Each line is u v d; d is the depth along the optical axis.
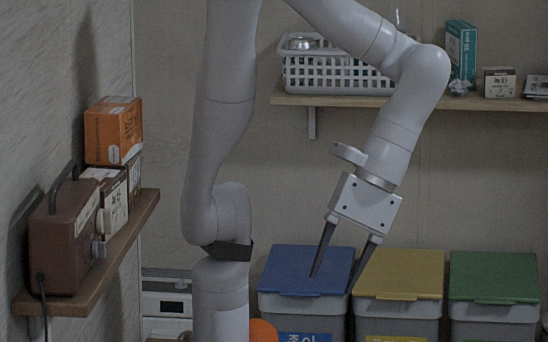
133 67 2.688
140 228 2.303
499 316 3.806
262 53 4.058
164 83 4.112
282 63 3.838
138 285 2.790
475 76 3.875
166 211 4.209
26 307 1.999
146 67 4.106
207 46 2.322
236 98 2.354
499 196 4.086
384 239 4.157
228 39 2.301
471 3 3.958
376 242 2.359
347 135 4.091
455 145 4.063
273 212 4.173
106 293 2.541
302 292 3.827
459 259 4.030
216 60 2.323
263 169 4.144
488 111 4.028
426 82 2.312
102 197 2.186
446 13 3.972
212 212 2.464
